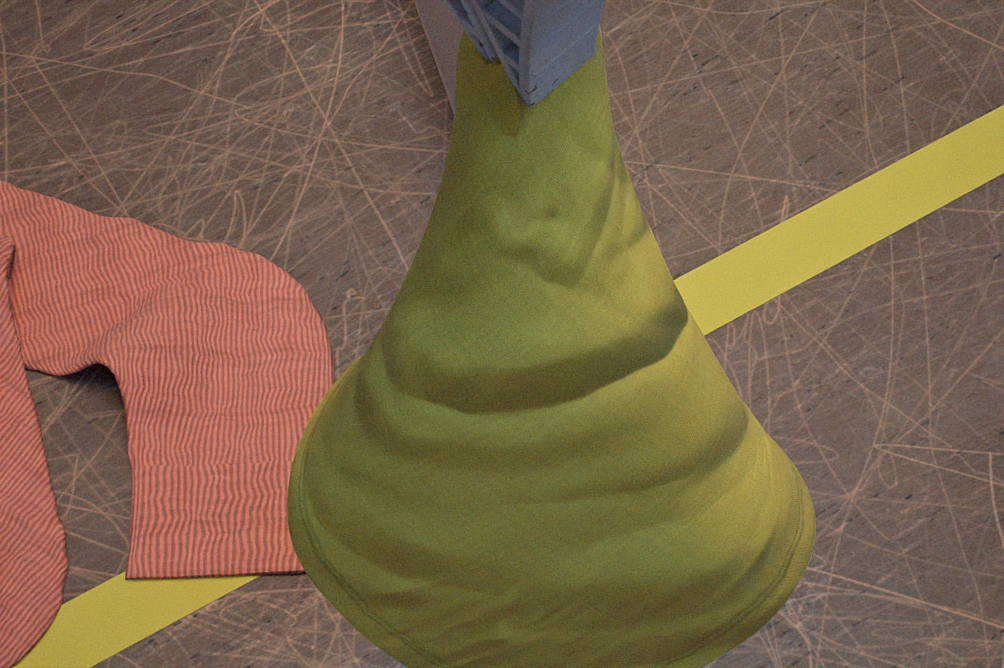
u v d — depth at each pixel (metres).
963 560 0.739
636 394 0.483
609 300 0.462
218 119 0.845
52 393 0.781
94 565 0.745
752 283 0.799
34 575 0.740
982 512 0.749
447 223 0.453
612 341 0.470
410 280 0.475
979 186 0.821
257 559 0.741
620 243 0.457
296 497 0.545
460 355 0.468
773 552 0.549
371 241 0.813
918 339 0.786
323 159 0.833
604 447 0.491
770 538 0.545
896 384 0.776
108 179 0.831
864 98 0.844
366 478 0.512
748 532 0.537
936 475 0.757
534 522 0.510
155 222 0.820
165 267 0.805
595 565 0.526
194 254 0.808
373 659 0.725
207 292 0.792
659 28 0.864
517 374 0.469
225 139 0.839
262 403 0.773
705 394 0.500
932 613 0.729
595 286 0.458
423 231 0.815
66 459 0.767
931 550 0.741
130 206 0.824
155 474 0.759
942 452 0.761
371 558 0.534
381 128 0.841
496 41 0.405
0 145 0.840
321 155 0.834
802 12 0.867
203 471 0.760
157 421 0.767
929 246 0.807
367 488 0.514
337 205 0.822
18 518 0.752
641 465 0.499
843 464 0.760
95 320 0.794
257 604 0.736
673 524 0.519
